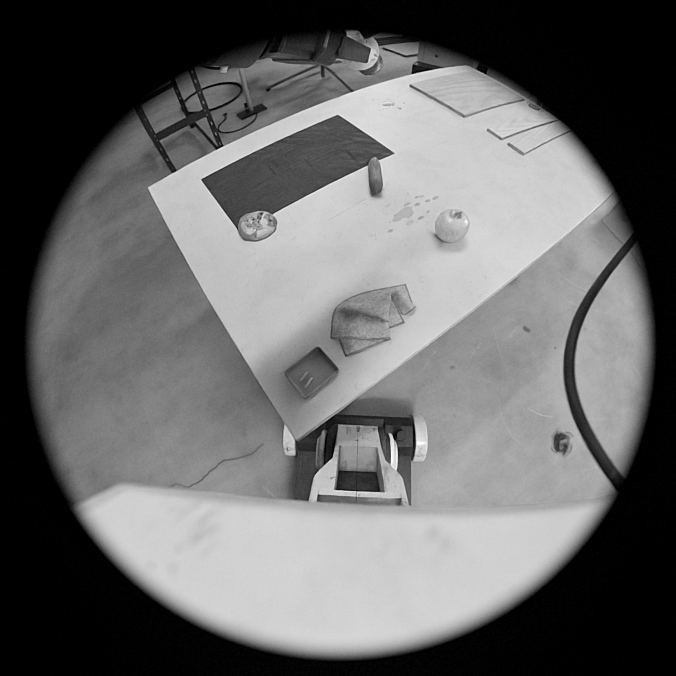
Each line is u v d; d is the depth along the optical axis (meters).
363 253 0.649
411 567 0.051
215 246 0.674
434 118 0.840
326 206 0.705
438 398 1.311
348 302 0.594
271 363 0.563
